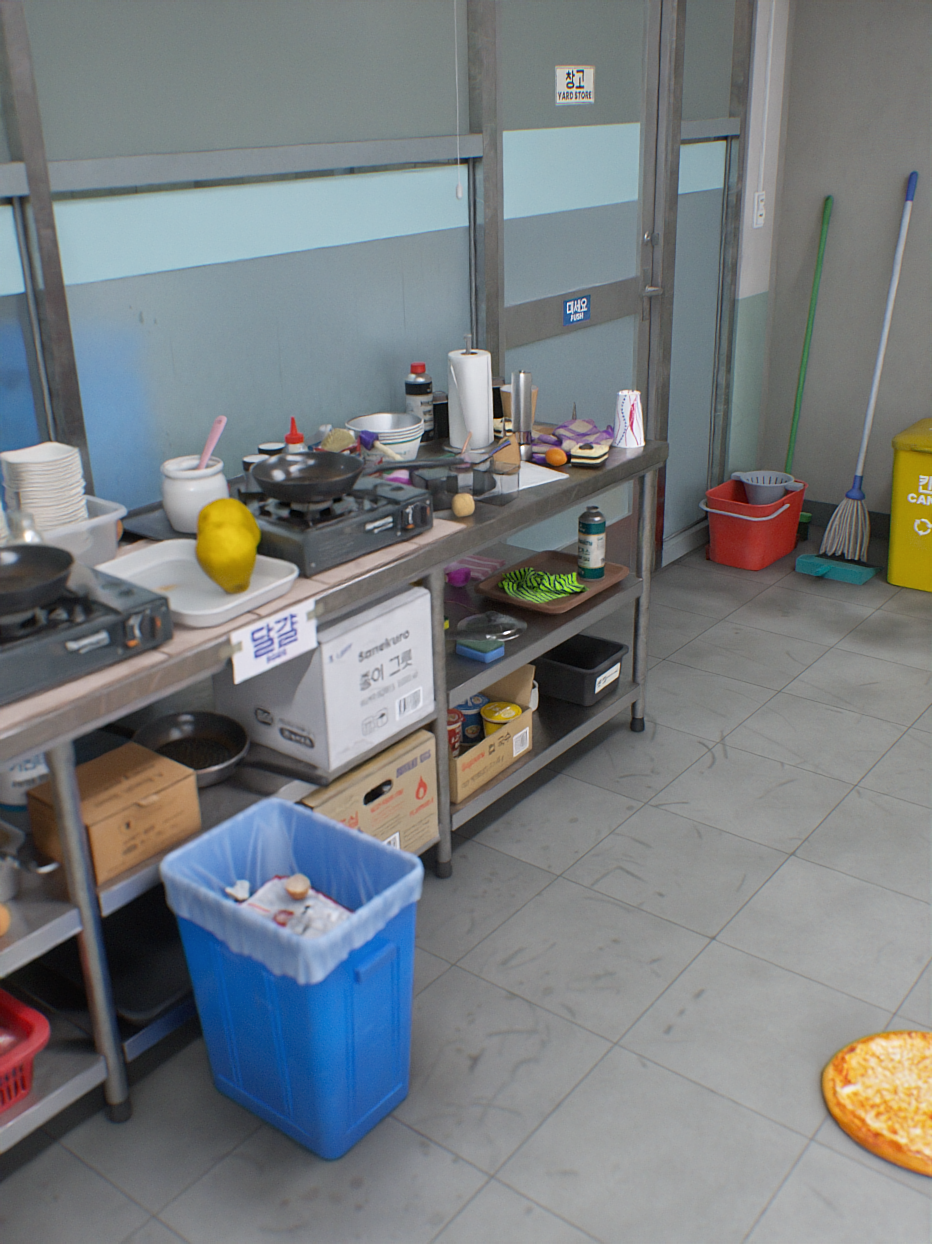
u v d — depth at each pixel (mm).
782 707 3684
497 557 3546
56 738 1915
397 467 2464
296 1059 2076
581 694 3357
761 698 3741
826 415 5014
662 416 4509
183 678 2082
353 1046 2083
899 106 4468
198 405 6224
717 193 4613
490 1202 2064
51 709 1894
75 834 2004
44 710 1886
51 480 2353
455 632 2834
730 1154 2146
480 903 2826
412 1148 2173
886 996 2508
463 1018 2476
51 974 2383
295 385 5030
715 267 4699
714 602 4446
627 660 4011
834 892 2835
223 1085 2281
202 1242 2004
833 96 4597
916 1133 2166
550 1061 2361
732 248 4647
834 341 4895
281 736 2495
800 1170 2111
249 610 2232
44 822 2150
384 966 2094
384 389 4598
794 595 4490
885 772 3323
